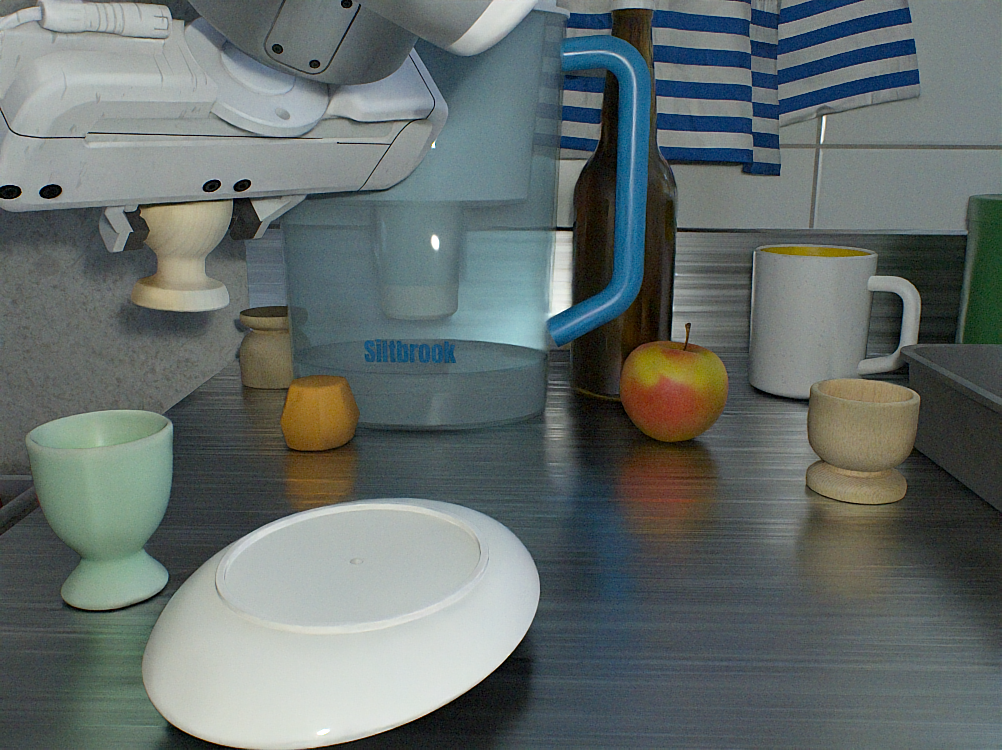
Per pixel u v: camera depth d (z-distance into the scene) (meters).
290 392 0.516
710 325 0.766
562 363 0.729
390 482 0.473
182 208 0.438
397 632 0.267
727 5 0.638
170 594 0.355
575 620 0.338
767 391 0.638
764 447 0.531
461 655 0.267
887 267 0.751
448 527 0.339
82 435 0.360
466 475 0.483
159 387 0.810
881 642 0.324
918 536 0.412
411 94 0.419
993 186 0.745
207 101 0.364
